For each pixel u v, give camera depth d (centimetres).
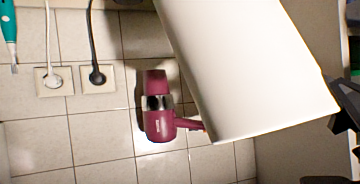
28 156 51.9
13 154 51.1
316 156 48.3
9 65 50.7
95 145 56.3
